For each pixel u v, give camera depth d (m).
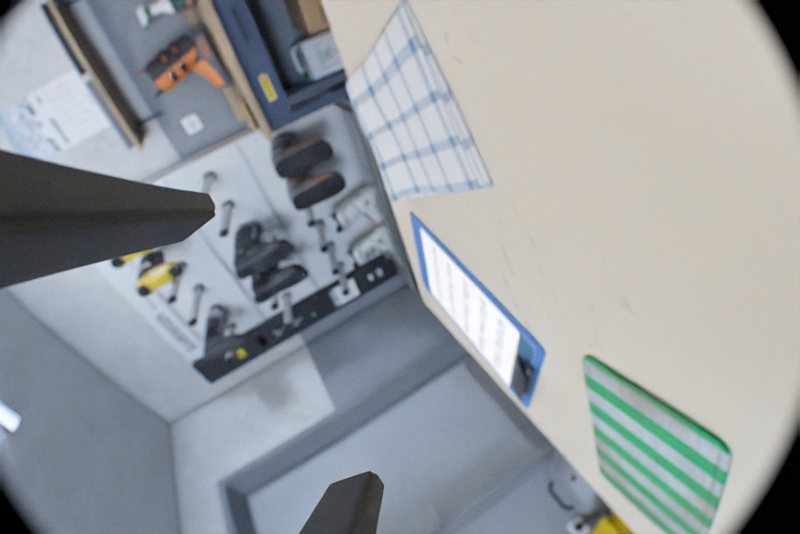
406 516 2.233
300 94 2.161
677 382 0.284
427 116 0.426
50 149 1.714
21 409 1.589
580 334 0.384
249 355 2.696
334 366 2.892
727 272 0.203
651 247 0.249
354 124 1.964
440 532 1.910
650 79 0.192
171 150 1.996
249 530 2.333
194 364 2.530
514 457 2.314
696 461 0.293
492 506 1.946
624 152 0.232
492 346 0.635
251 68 1.537
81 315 2.180
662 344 0.282
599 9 0.196
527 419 2.460
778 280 0.175
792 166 0.145
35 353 1.891
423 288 0.872
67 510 1.510
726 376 0.235
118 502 1.883
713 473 0.278
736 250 0.192
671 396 0.298
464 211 0.483
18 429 1.502
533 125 0.295
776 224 0.164
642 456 0.372
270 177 2.171
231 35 1.443
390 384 2.656
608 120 0.231
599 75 0.219
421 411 2.706
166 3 1.572
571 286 0.358
